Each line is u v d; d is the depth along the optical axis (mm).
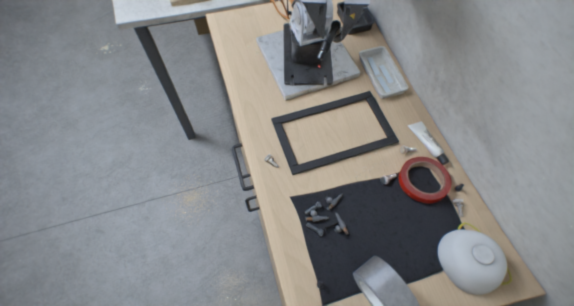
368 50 933
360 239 705
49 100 1919
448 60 754
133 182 1702
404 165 770
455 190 765
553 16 530
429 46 805
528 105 596
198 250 1552
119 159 1760
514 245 712
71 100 1924
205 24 2147
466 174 785
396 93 879
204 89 1992
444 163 780
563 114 547
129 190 1682
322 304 645
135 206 1644
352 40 980
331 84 875
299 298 650
